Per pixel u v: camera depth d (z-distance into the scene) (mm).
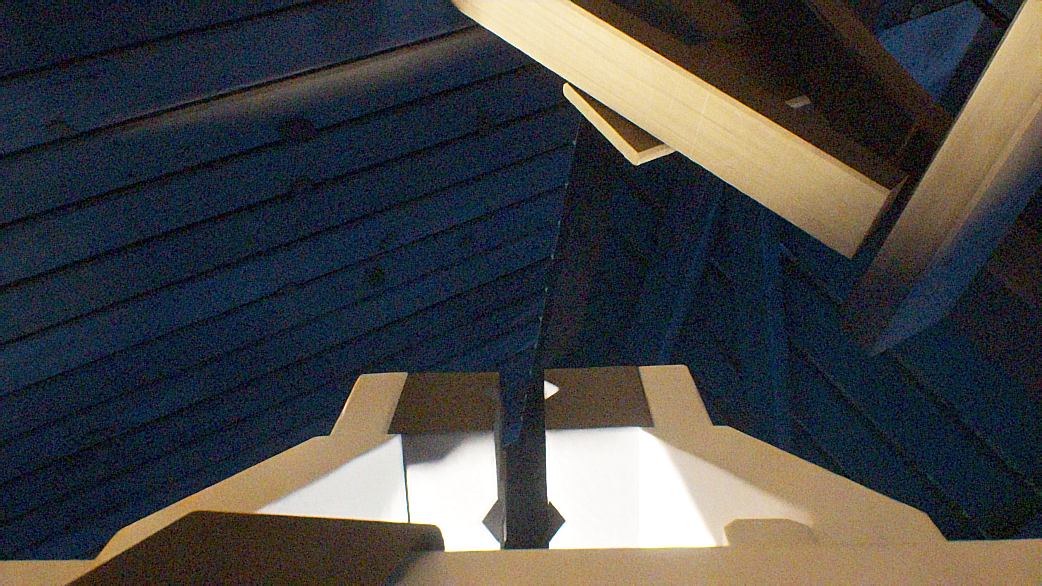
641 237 1585
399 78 1250
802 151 622
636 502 82
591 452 81
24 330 1194
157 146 1114
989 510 1148
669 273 1482
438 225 1514
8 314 1163
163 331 1334
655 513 79
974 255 629
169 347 1364
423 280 1598
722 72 662
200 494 70
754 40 819
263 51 1104
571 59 725
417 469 81
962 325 1041
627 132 709
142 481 1552
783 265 1309
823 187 624
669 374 90
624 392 87
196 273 1292
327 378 1641
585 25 698
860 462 1319
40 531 1493
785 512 64
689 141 684
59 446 1381
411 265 1548
